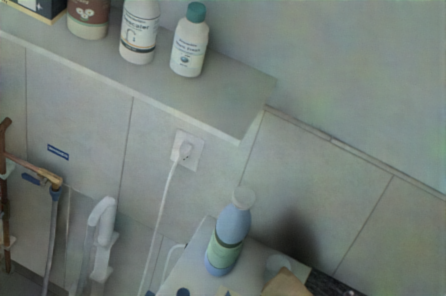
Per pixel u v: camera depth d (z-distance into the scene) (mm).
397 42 1199
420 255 1504
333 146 1454
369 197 1487
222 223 1561
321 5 1247
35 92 1921
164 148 1781
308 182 1569
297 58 1364
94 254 2334
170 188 1876
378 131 1361
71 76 1793
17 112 2032
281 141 1535
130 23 1371
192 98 1392
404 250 1525
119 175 1965
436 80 1199
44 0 1470
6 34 1506
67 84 1823
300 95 1423
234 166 1679
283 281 1606
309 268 1689
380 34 1210
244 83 1418
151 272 2213
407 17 1152
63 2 1503
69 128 1947
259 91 1405
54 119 1957
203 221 1771
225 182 1736
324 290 1650
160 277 2204
